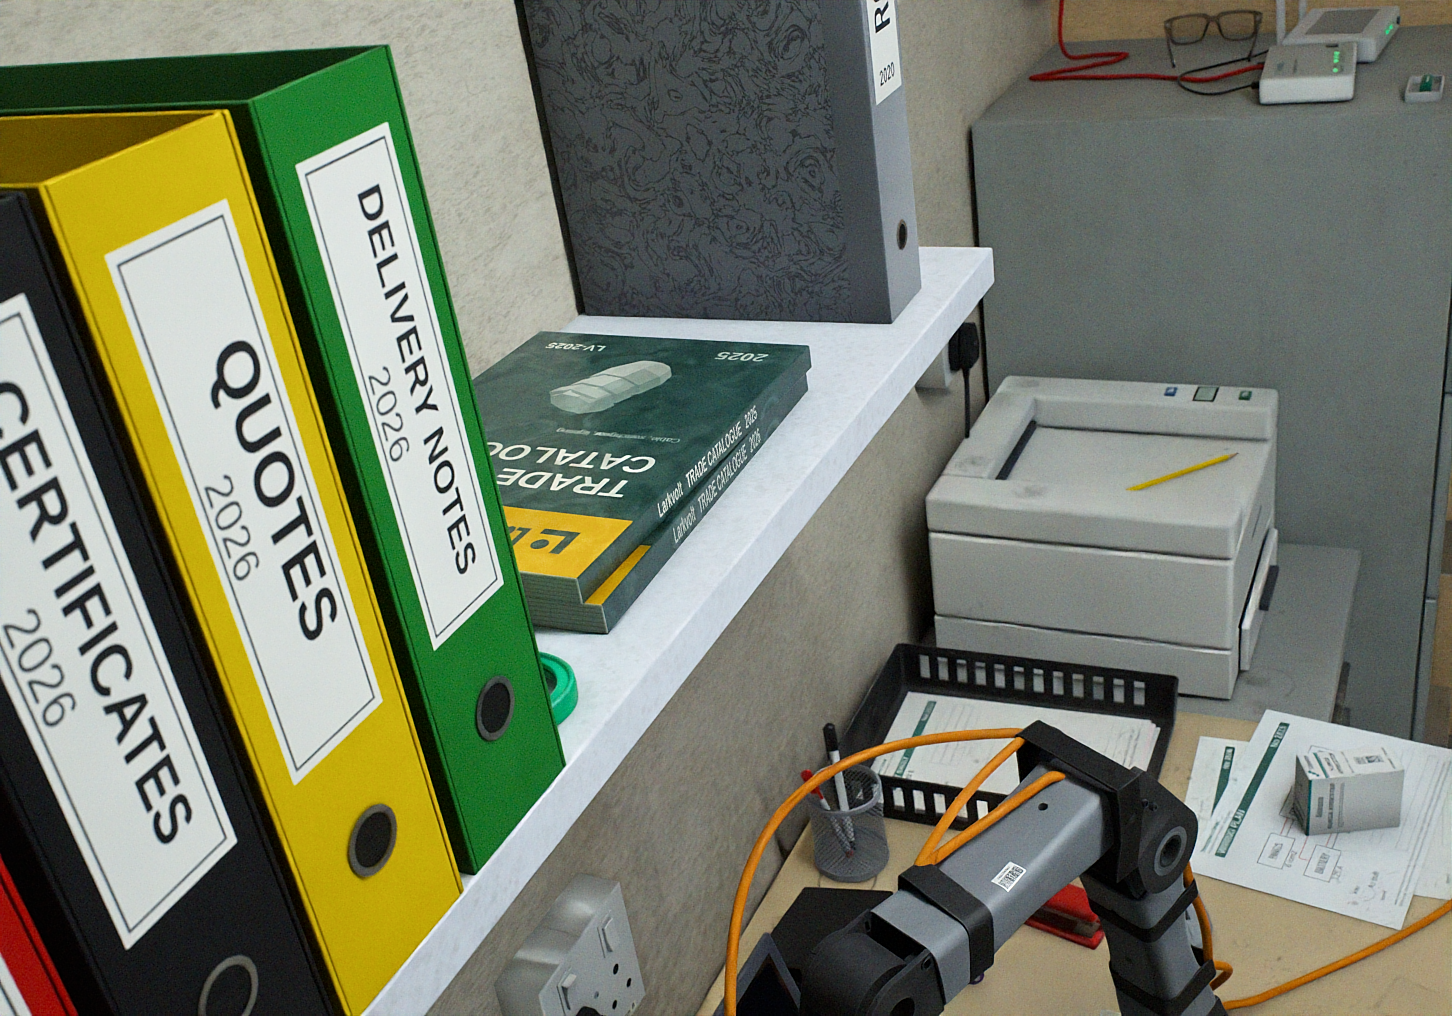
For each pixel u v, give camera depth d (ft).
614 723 2.322
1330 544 6.860
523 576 2.514
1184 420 6.485
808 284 3.572
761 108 3.396
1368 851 5.039
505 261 3.583
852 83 3.280
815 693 5.638
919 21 5.997
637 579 2.593
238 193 1.521
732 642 4.933
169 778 1.509
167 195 1.441
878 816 5.201
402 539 1.810
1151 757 5.606
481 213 3.480
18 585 1.328
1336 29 6.683
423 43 3.237
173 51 2.627
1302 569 6.681
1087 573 5.890
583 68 3.526
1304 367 6.504
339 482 1.699
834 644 5.770
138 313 1.421
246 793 1.613
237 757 1.597
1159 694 5.756
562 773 2.198
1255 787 5.393
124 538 1.433
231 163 1.509
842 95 3.303
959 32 6.455
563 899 4.061
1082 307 6.792
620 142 3.584
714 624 2.611
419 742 1.879
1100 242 6.607
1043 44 7.670
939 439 6.713
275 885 1.667
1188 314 6.602
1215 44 7.240
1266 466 6.293
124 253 1.400
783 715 5.378
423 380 1.819
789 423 3.138
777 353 3.189
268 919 1.661
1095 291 6.728
